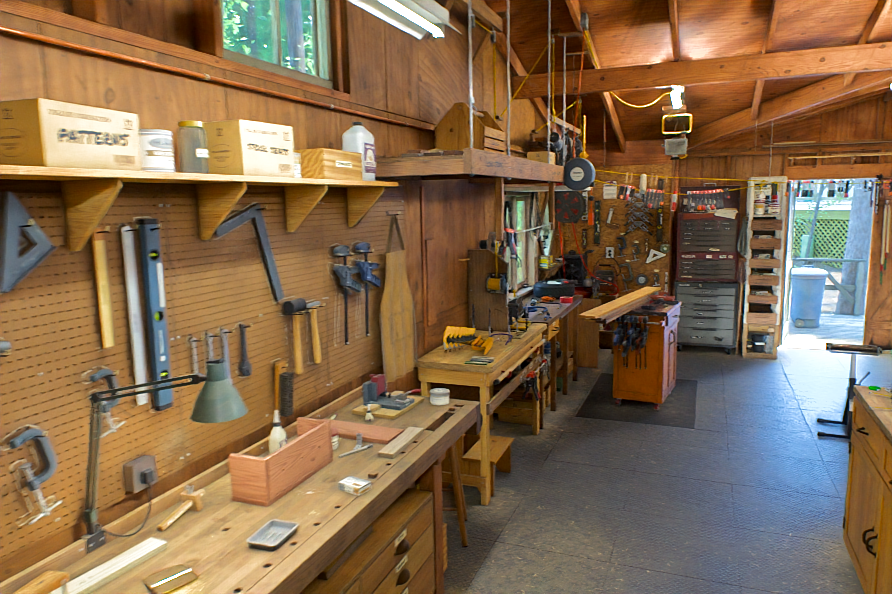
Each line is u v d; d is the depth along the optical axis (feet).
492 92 17.099
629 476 14.271
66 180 5.712
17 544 5.479
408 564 8.385
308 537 6.215
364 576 7.275
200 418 5.437
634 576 10.502
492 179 15.430
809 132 24.884
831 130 24.609
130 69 6.456
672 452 15.563
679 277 25.519
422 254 13.217
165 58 6.863
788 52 16.102
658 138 24.422
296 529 6.373
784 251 25.526
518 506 12.977
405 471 7.756
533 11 16.084
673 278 27.205
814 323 29.600
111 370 6.186
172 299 6.974
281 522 6.389
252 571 5.657
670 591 10.084
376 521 8.268
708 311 24.872
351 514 6.657
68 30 5.821
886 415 9.105
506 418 17.934
